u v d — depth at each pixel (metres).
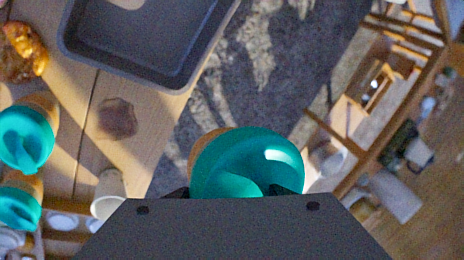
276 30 1.271
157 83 0.315
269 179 0.159
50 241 0.426
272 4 1.159
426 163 1.011
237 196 0.133
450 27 0.807
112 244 0.068
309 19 1.305
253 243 0.070
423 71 1.017
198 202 0.100
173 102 0.399
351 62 1.684
